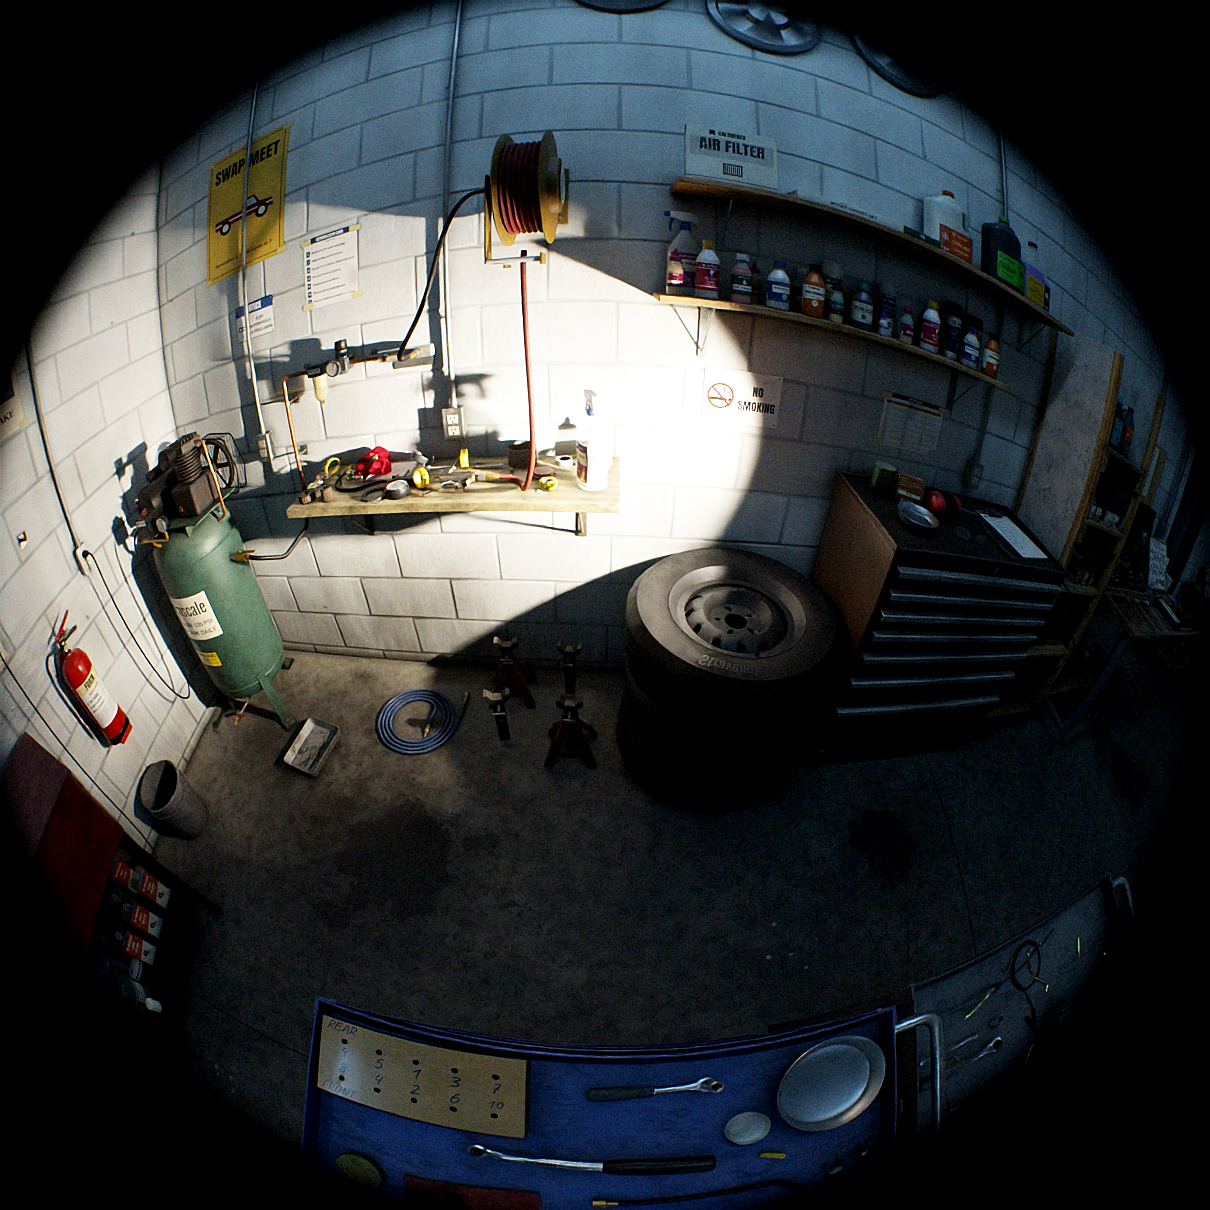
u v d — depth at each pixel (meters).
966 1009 0.381
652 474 1.596
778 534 1.708
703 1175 0.215
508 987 1.125
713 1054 0.375
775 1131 0.258
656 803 1.674
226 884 1.205
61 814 0.494
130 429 1.119
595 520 1.715
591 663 2.144
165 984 0.656
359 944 1.168
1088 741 1.579
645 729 1.529
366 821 1.551
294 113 0.635
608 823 1.612
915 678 1.414
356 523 1.627
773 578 1.595
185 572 1.275
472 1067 0.331
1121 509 1.046
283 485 1.631
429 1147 0.239
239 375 1.319
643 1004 1.088
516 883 1.423
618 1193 0.200
